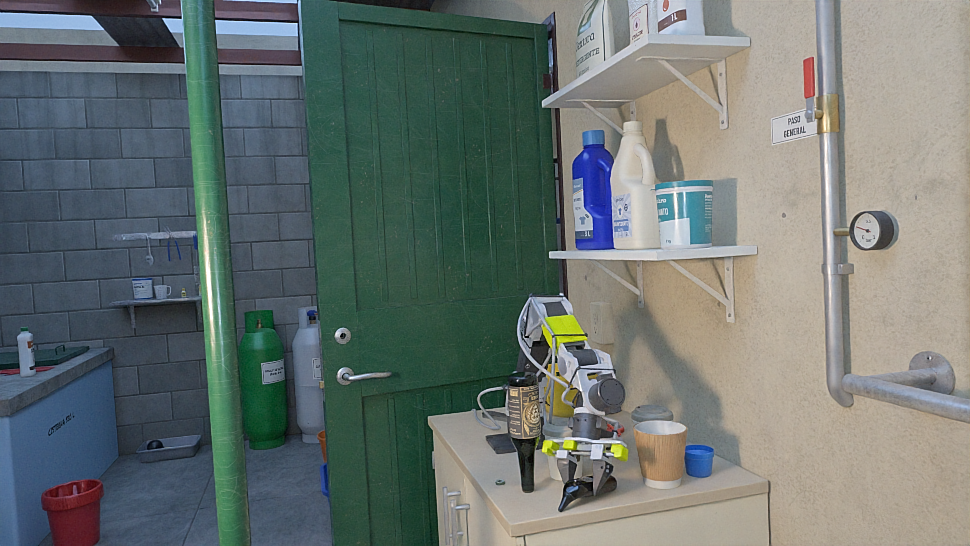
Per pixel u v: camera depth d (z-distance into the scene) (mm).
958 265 895
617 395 1222
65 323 4582
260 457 4484
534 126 2235
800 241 1175
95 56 4507
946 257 911
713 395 1459
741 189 1324
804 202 1160
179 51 4644
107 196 4628
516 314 2199
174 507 3661
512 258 2208
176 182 4742
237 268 4867
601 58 1598
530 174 2232
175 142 4733
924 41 921
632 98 1691
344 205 1947
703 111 1431
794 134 1171
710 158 1418
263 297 4925
